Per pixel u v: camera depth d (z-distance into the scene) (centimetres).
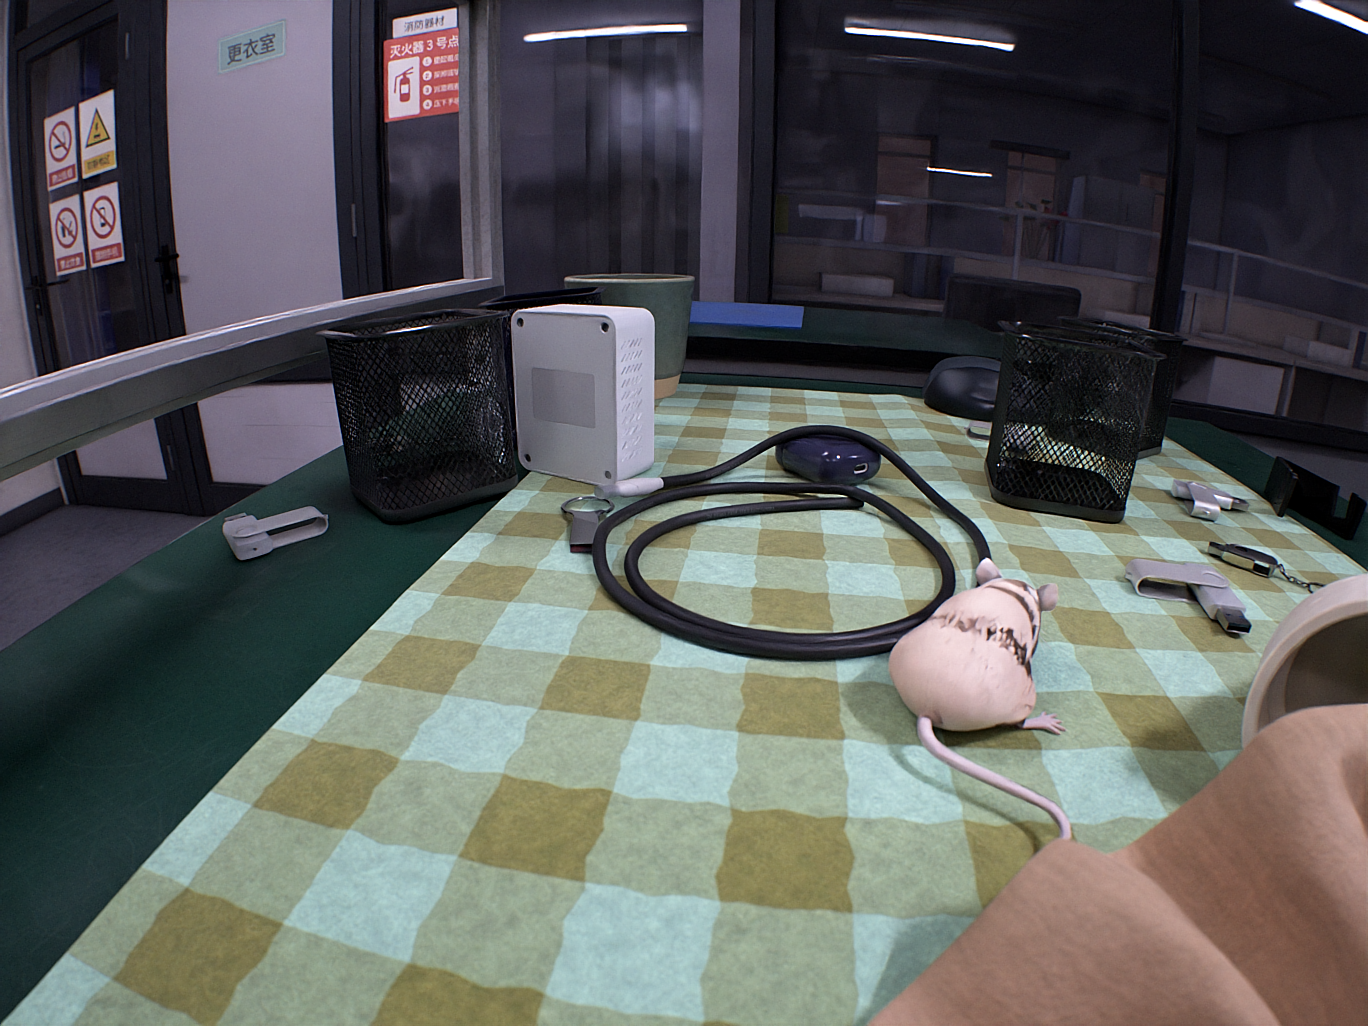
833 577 28.3
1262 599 25.8
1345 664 17.5
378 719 19.4
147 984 10.4
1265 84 330.0
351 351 30.9
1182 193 144.9
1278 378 232.9
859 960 12.4
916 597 26.7
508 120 397.8
